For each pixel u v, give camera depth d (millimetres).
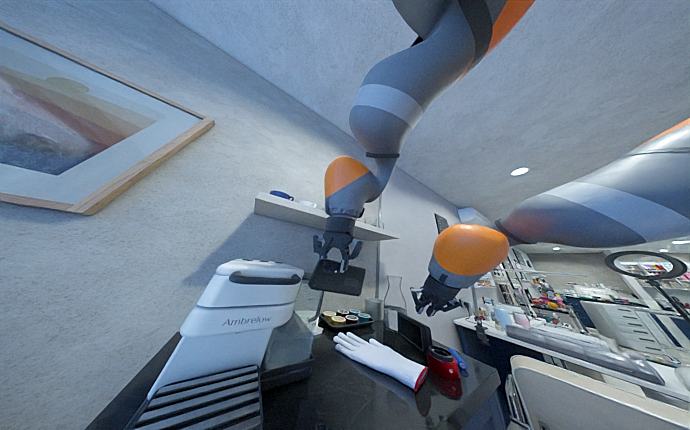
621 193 171
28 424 245
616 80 737
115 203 384
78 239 334
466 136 1113
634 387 1418
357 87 880
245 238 520
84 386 280
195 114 555
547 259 4734
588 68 707
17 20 406
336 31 676
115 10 558
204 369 204
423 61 192
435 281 352
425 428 194
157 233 406
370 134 254
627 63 679
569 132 1006
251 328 172
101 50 488
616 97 801
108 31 519
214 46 762
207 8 650
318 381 252
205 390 177
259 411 162
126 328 327
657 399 928
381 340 419
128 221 385
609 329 2629
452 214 1999
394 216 1138
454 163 1392
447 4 177
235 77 764
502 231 312
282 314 196
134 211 397
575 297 3786
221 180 546
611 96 799
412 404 227
